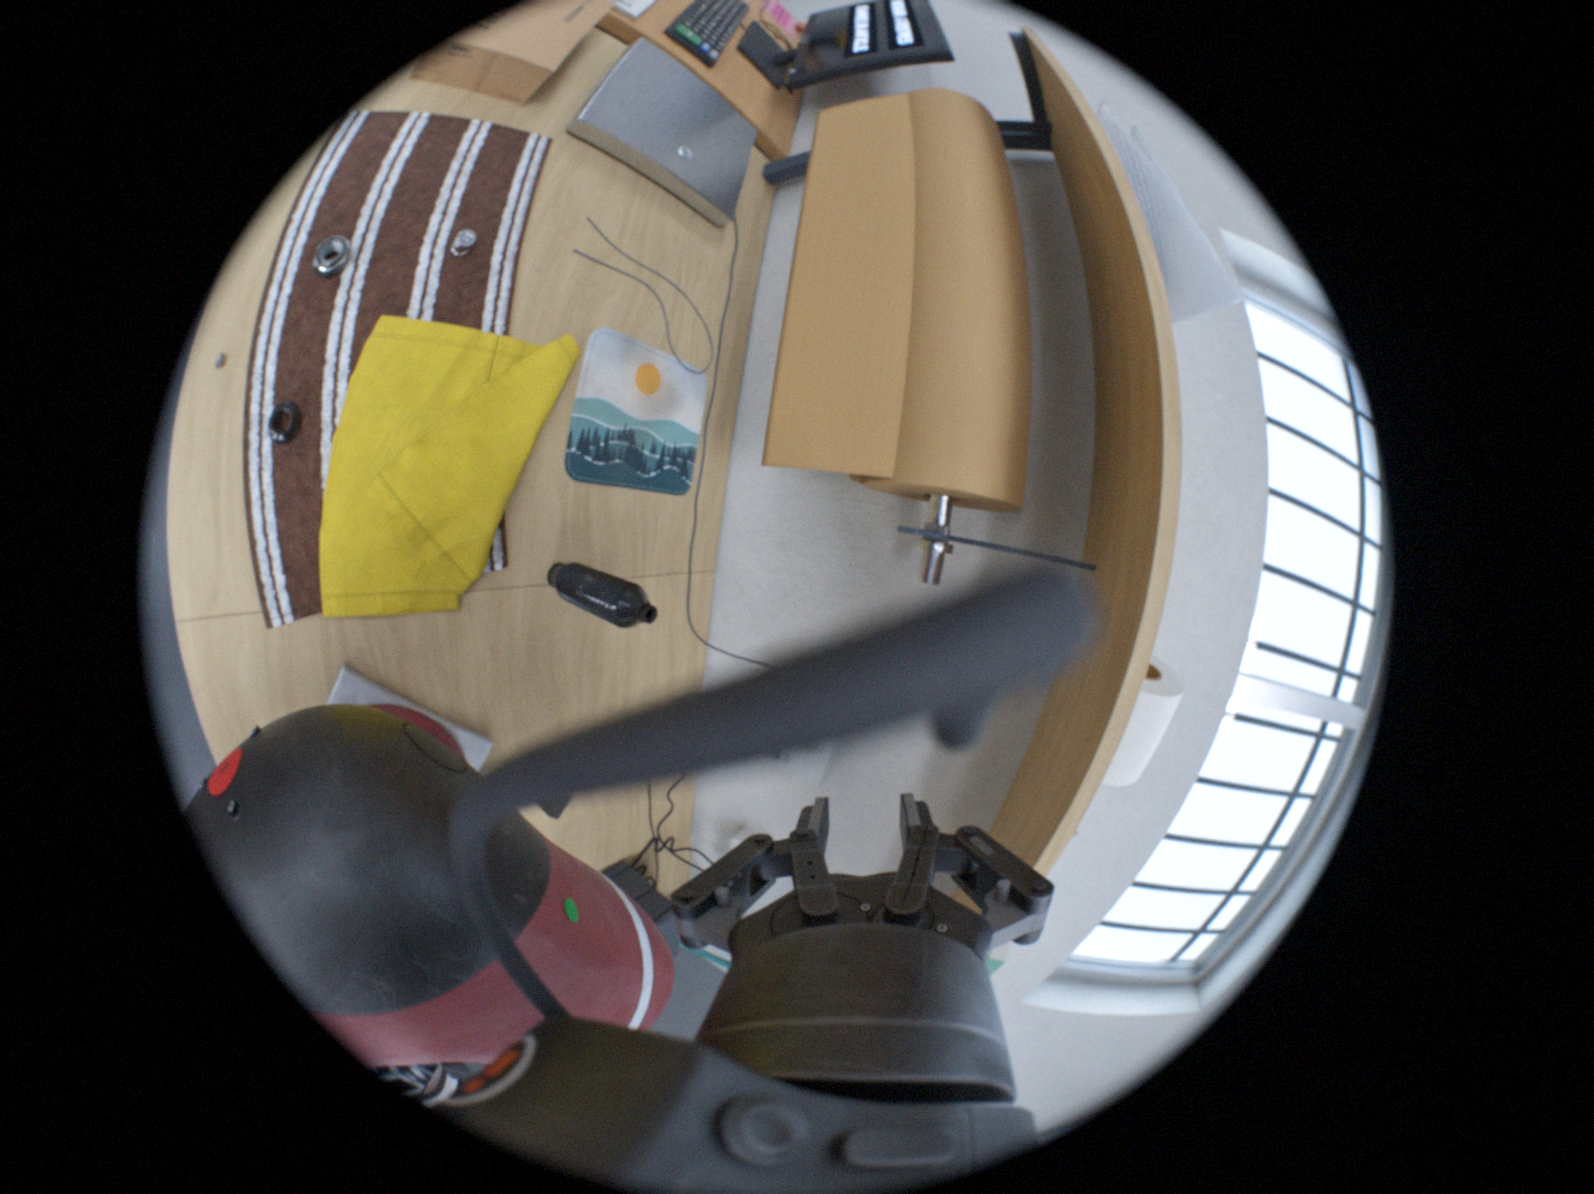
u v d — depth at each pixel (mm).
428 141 125
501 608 406
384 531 270
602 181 326
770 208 591
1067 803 206
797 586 647
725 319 593
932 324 295
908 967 53
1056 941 387
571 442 436
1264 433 214
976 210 251
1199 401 279
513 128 191
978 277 268
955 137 229
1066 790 220
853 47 255
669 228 441
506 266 289
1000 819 416
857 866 611
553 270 339
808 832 156
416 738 90
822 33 267
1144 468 193
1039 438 427
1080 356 374
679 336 528
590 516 488
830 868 643
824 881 113
